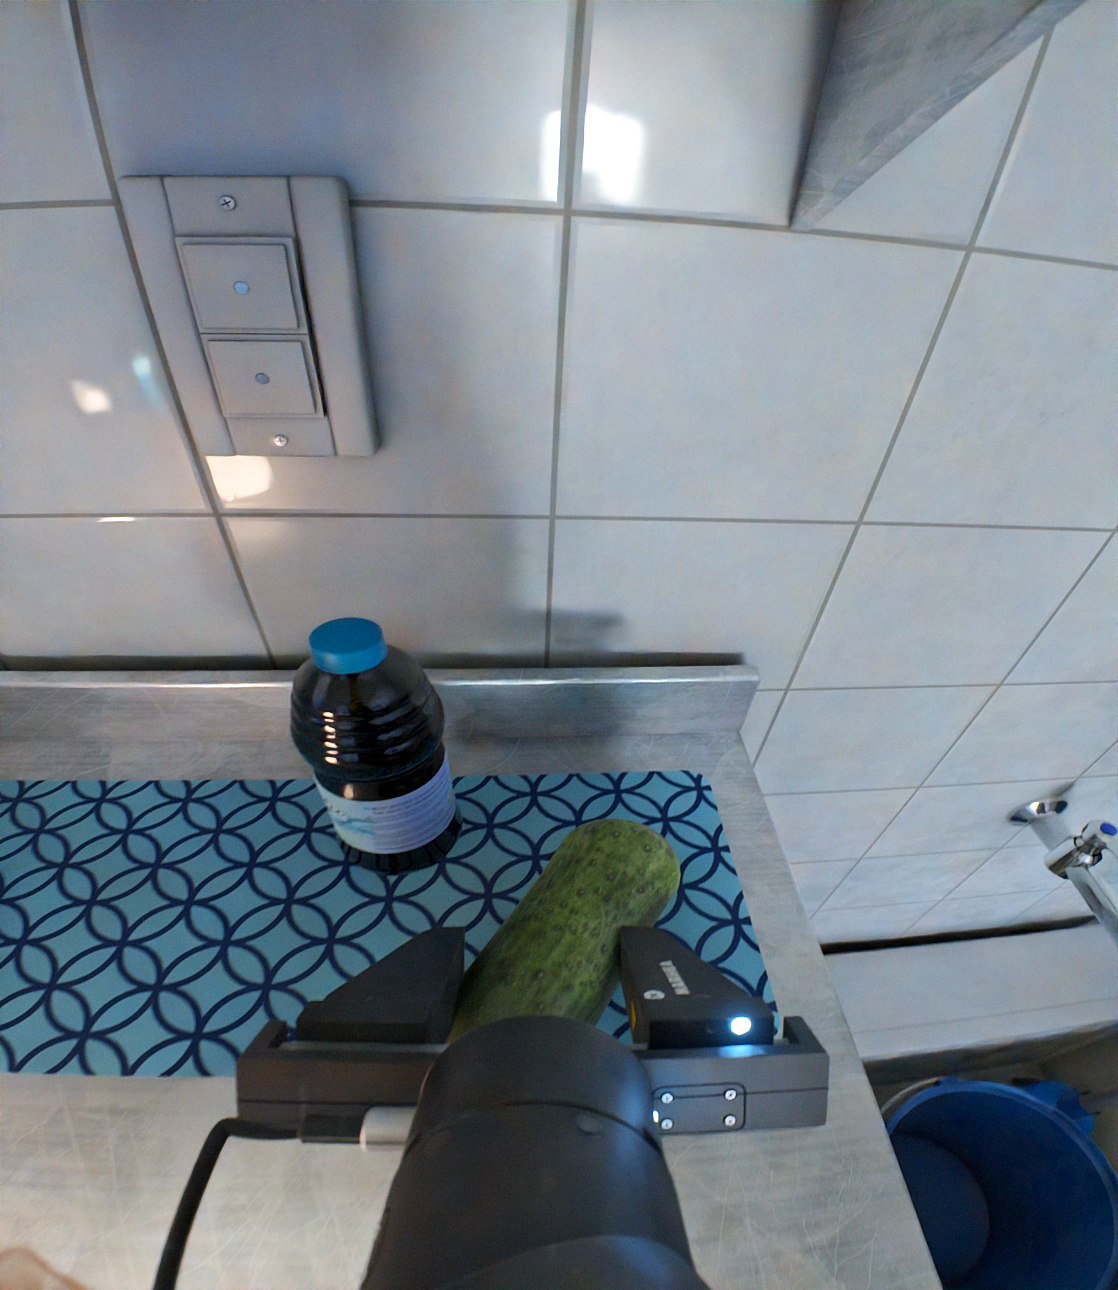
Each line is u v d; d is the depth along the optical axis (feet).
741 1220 0.686
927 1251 0.661
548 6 0.593
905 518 1.116
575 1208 0.327
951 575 1.223
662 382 0.905
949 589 1.249
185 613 1.120
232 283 0.709
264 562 1.060
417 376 0.866
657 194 0.734
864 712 1.514
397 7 0.580
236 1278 0.594
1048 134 0.709
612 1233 0.315
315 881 1.014
